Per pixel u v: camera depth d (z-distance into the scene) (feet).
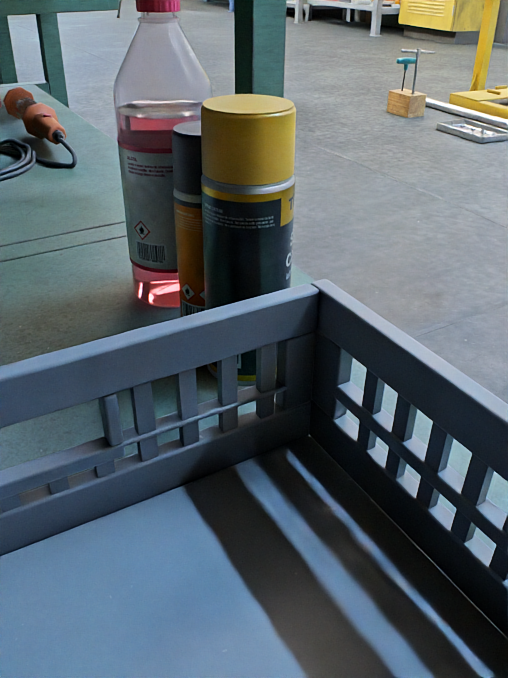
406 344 1.001
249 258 1.359
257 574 1.036
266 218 1.318
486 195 4.587
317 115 6.736
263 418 1.254
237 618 0.966
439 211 4.275
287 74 9.024
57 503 1.074
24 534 1.069
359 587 1.017
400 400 1.043
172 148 1.501
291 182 1.334
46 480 1.038
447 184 4.785
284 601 0.993
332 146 5.657
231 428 1.221
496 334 2.901
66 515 1.098
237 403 1.190
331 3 15.080
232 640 0.934
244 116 1.201
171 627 0.950
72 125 3.824
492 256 3.653
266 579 1.028
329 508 1.163
